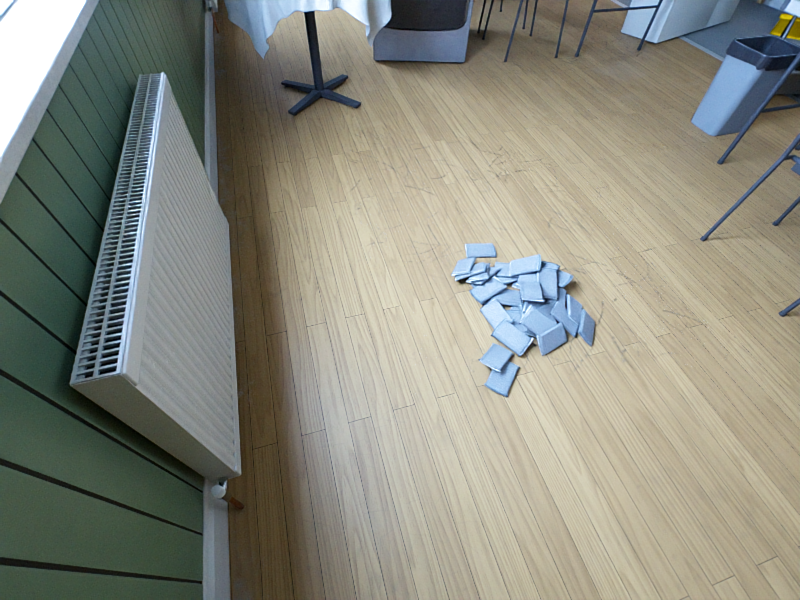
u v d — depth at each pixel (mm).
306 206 1911
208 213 1331
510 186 2060
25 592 447
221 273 1332
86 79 867
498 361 1375
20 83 619
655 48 3277
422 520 1105
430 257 1728
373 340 1460
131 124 982
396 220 1870
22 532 461
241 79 2704
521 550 1068
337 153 2195
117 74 1048
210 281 1169
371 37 2160
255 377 1354
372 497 1136
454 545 1070
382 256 1723
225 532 1053
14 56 676
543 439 1254
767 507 1153
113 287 669
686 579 1040
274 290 1589
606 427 1285
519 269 1591
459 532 1090
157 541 742
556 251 1776
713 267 1745
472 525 1101
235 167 2086
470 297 1598
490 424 1279
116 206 799
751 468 1220
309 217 1863
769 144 2398
